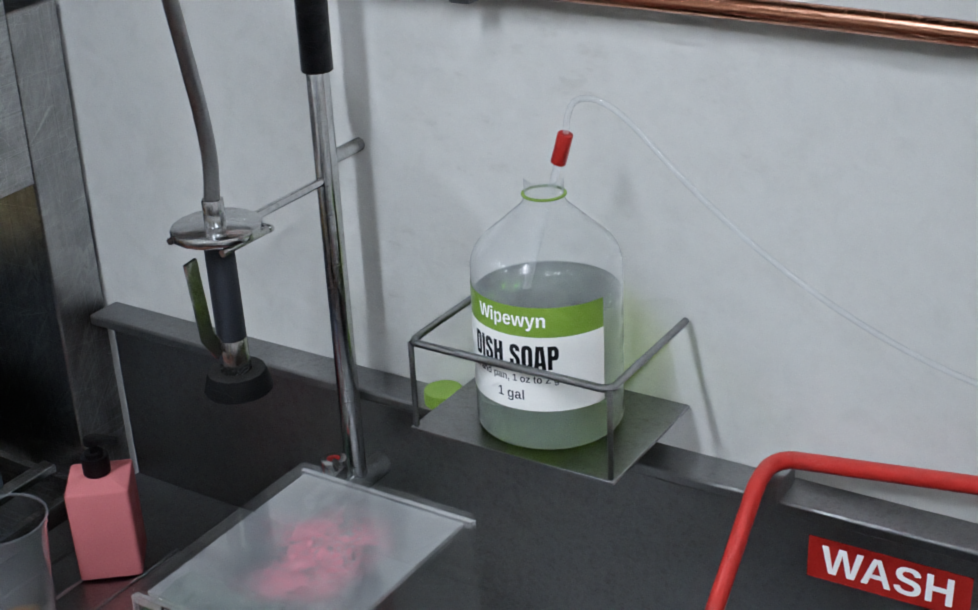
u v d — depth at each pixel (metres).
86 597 1.781
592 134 1.455
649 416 1.498
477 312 1.425
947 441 1.376
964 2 1.209
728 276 1.435
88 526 1.776
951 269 1.308
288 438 1.847
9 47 1.727
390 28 1.536
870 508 1.422
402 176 1.605
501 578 1.742
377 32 1.547
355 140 1.604
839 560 1.475
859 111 1.297
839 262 1.365
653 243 1.467
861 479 1.443
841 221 1.348
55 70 1.801
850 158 1.319
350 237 1.680
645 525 1.593
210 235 1.414
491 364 1.412
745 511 1.402
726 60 1.347
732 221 1.409
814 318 1.402
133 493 1.806
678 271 1.464
